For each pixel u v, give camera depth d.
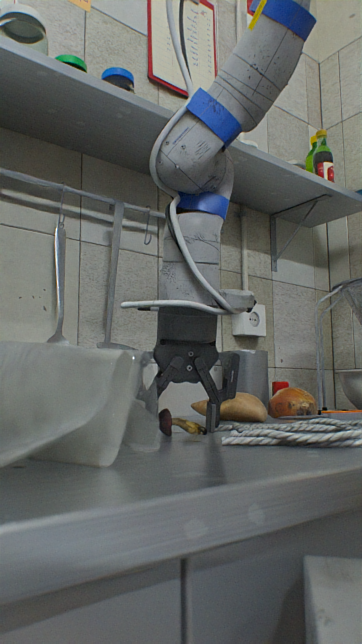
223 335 1.221
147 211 1.043
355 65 1.522
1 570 0.202
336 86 1.573
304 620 0.343
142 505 0.248
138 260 1.083
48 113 0.870
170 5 0.533
